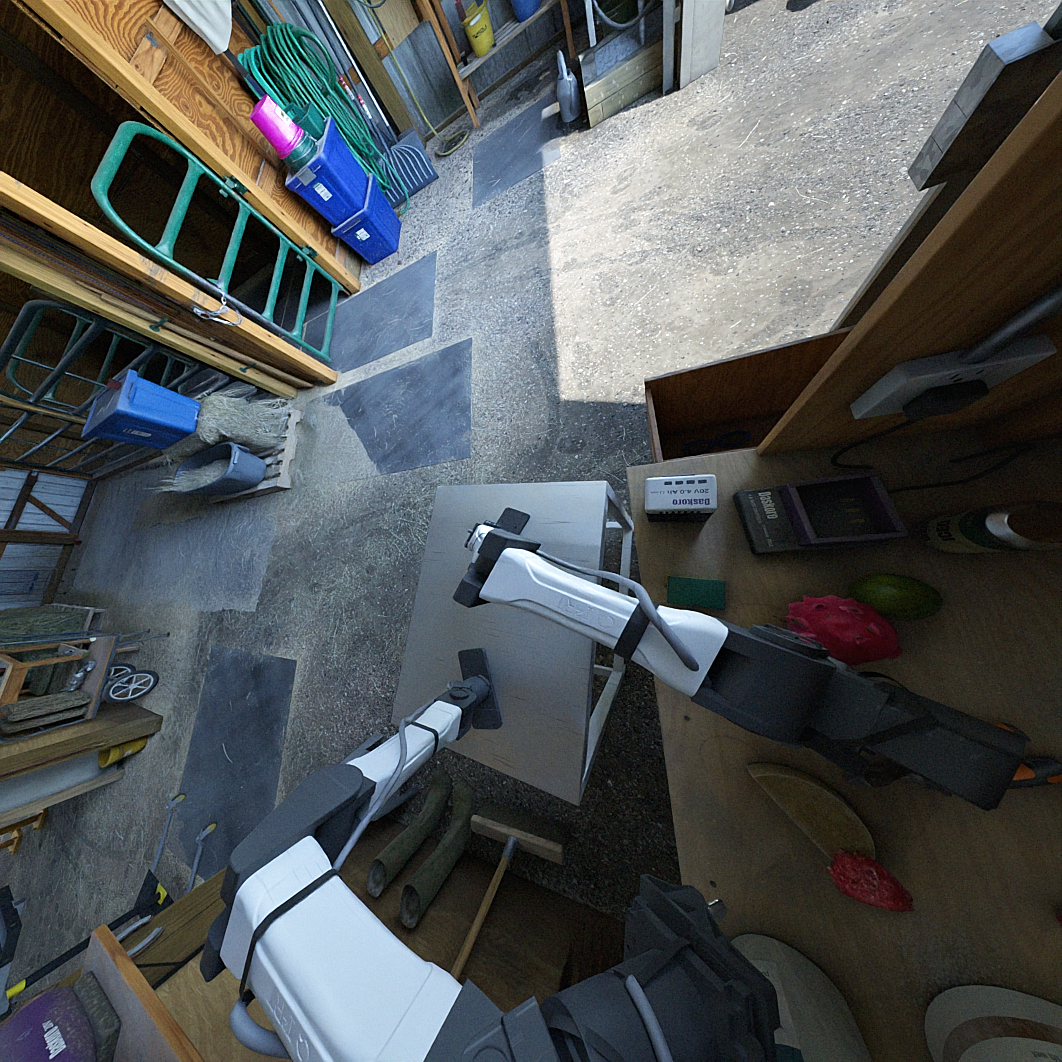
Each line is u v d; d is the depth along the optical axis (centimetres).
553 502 70.0
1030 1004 29.6
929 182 40.9
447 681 70.8
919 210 45.9
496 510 76.1
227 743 224.2
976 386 26.8
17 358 246.3
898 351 26.4
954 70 126.7
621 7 196.4
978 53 124.5
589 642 59.7
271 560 255.8
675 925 25.1
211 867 201.4
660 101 191.4
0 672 254.5
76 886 266.4
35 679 308.9
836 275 127.4
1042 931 30.9
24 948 279.1
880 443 45.0
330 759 180.8
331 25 230.6
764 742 42.8
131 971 80.3
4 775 203.6
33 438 498.4
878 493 38.2
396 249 285.6
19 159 320.2
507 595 26.2
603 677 129.4
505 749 61.8
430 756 45.0
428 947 101.5
